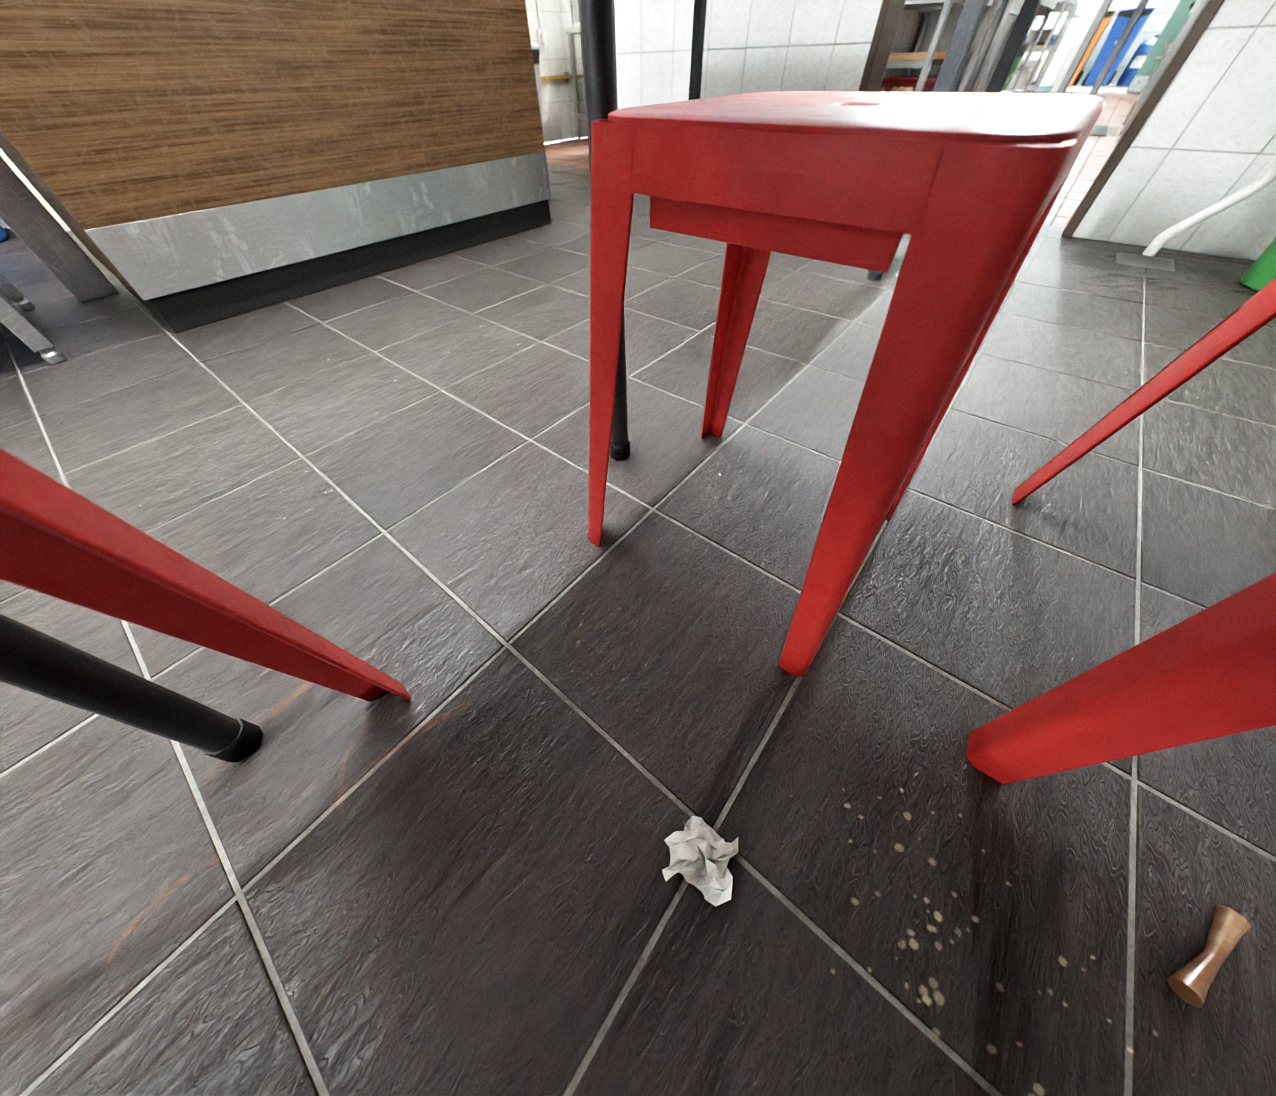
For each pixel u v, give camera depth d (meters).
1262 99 1.209
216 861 0.375
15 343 1.121
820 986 0.317
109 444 0.804
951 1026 0.303
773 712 0.451
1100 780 0.403
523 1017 0.310
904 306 0.232
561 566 0.588
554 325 1.133
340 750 0.434
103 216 0.964
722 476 0.709
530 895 0.355
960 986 0.316
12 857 0.380
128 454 0.783
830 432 0.786
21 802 0.409
